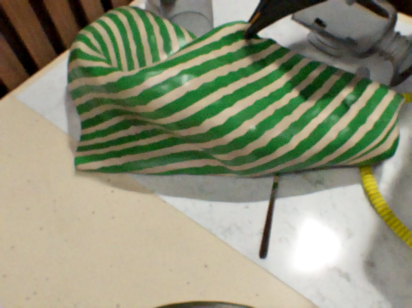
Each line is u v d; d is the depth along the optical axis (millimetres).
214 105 322
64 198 380
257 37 396
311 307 322
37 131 426
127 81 309
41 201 379
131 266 343
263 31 509
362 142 351
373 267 338
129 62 399
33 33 448
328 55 483
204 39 364
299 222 362
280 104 355
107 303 326
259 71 376
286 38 501
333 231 357
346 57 481
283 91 369
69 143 416
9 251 351
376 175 389
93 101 403
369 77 447
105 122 415
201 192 380
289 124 341
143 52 418
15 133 424
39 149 412
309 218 364
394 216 352
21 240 357
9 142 418
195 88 319
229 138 325
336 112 360
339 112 360
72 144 416
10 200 380
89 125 421
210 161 371
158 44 430
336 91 377
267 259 343
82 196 381
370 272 336
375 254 345
